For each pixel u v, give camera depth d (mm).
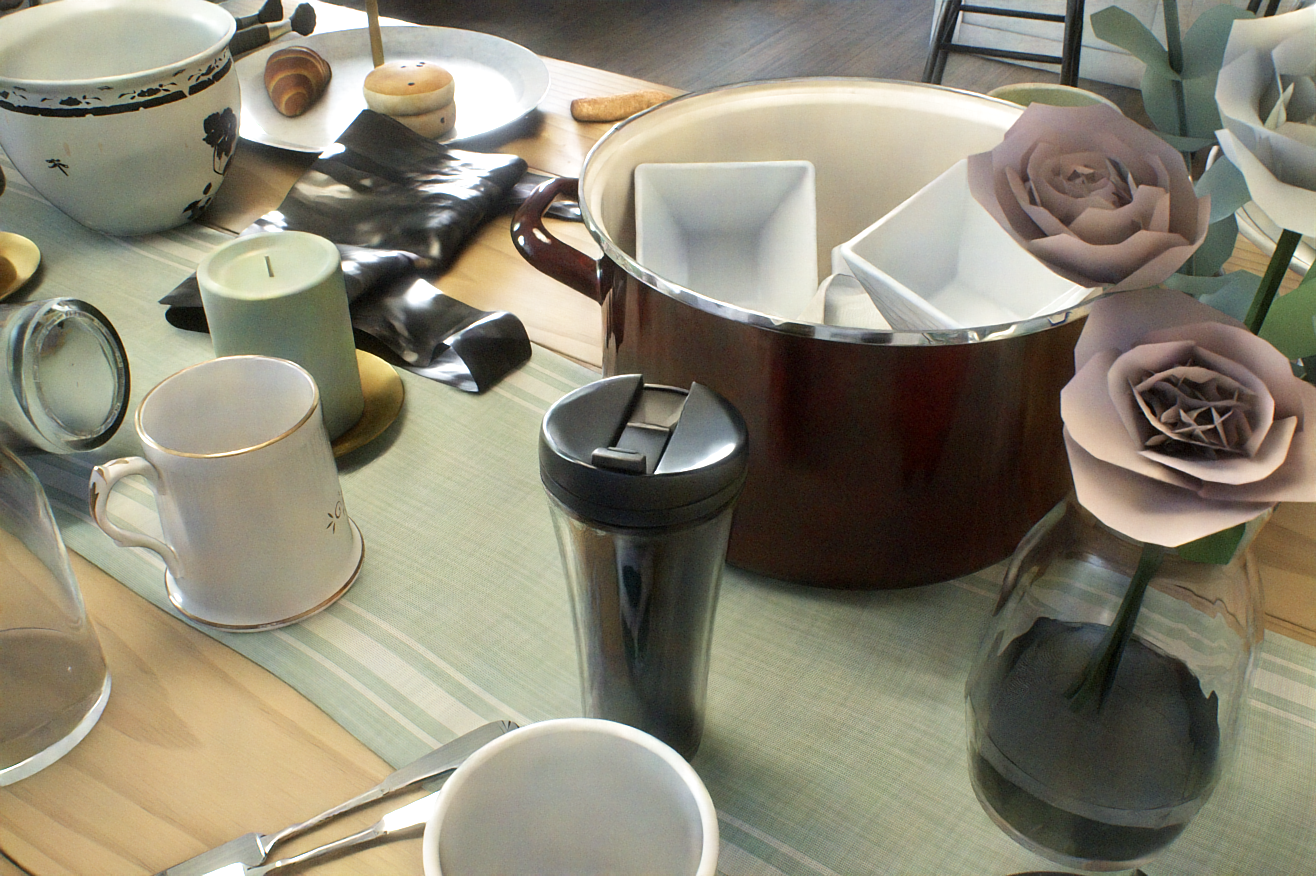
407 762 488
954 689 520
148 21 860
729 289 661
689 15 3475
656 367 538
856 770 487
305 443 518
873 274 531
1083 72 3101
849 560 544
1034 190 270
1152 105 317
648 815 407
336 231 824
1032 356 497
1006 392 502
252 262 626
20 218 853
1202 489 243
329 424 640
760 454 523
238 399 565
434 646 537
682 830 393
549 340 735
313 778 483
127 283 784
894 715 509
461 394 689
